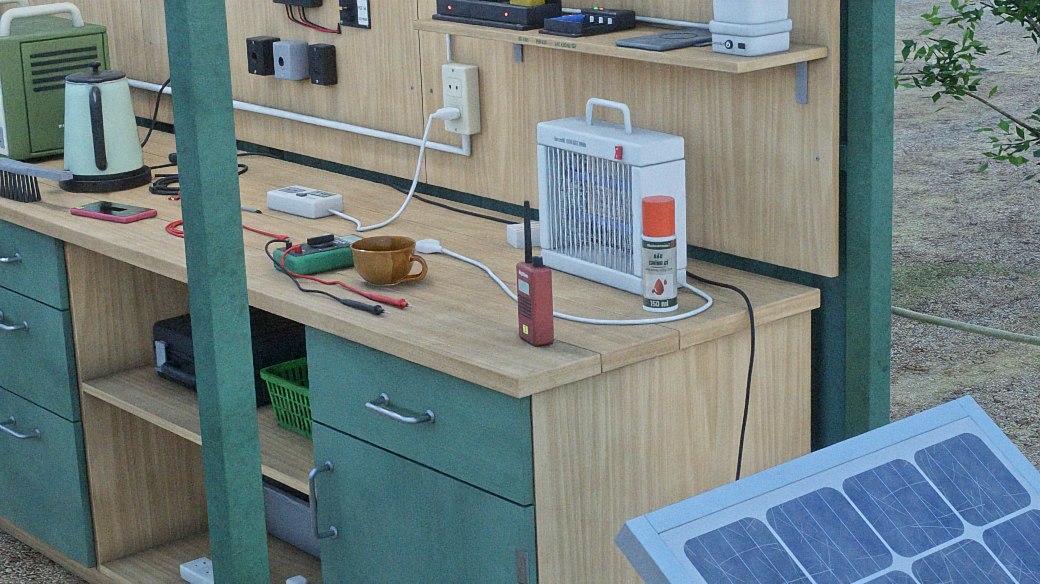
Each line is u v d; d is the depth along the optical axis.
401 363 2.995
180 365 3.850
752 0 2.919
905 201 7.315
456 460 2.934
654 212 2.990
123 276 3.945
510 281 3.237
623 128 3.181
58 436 4.013
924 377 5.318
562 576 2.899
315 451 3.242
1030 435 4.852
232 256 2.308
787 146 3.121
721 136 3.231
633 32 3.234
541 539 2.857
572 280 3.229
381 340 2.986
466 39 3.701
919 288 6.168
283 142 4.269
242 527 2.389
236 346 2.335
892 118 3.038
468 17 3.422
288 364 3.645
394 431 3.048
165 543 4.127
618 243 3.290
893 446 2.292
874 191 3.042
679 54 2.989
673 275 3.023
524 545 2.845
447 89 3.720
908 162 7.974
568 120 3.266
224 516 2.381
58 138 4.363
